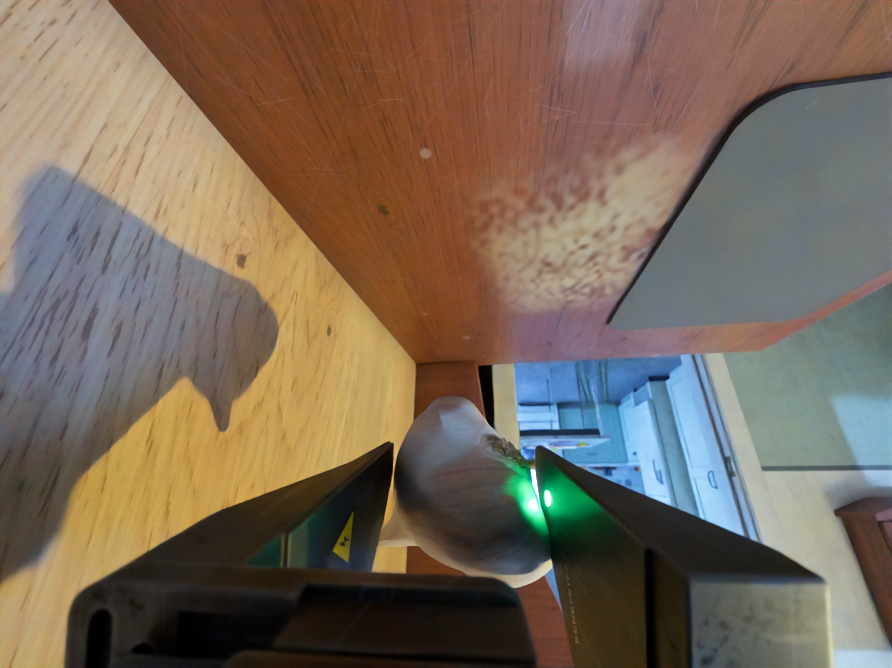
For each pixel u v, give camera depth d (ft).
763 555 0.167
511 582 0.321
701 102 0.529
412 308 1.184
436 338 1.436
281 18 0.434
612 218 0.769
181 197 0.502
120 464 0.401
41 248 0.342
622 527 0.200
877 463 3.659
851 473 3.667
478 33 0.449
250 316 0.626
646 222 0.780
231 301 0.584
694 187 0.676
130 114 0.436
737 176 0.642
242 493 0.580
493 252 0.888
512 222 0.784
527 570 0.317
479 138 0.590
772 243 0.824
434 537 0.337
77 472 0.359
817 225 0.764
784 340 4.343
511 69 0.489
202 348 0.522
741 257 0.878
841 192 0.674
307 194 0.708
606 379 9.520
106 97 0.409
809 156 0.600
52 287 0.349
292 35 0.451
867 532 3.259
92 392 0.378
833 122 0.541
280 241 0.727
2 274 0.313
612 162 0.632
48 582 0.330
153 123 0.466
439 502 0.335
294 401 0.739
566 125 0.566
